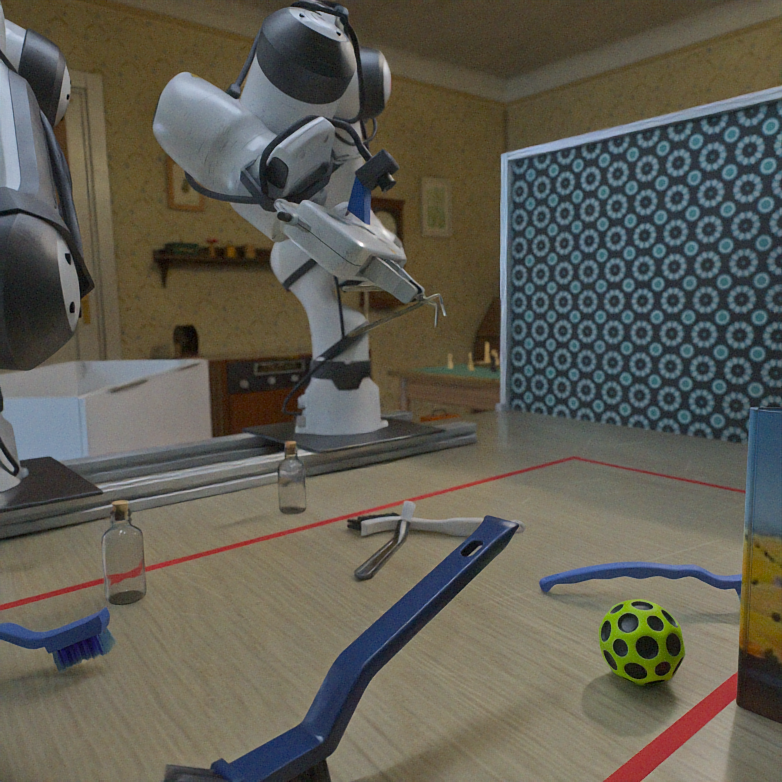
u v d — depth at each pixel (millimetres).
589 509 963
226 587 719
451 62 4946
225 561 792
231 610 665
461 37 4484
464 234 5295
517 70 5146
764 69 3982
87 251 3567
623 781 422
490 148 5391
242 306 4156
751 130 1311
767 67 3969
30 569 780
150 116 3712
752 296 1337
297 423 1376
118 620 649
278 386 3844
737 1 4024
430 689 524
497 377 2507
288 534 880
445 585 465
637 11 4142
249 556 806
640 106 4584
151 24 3675
